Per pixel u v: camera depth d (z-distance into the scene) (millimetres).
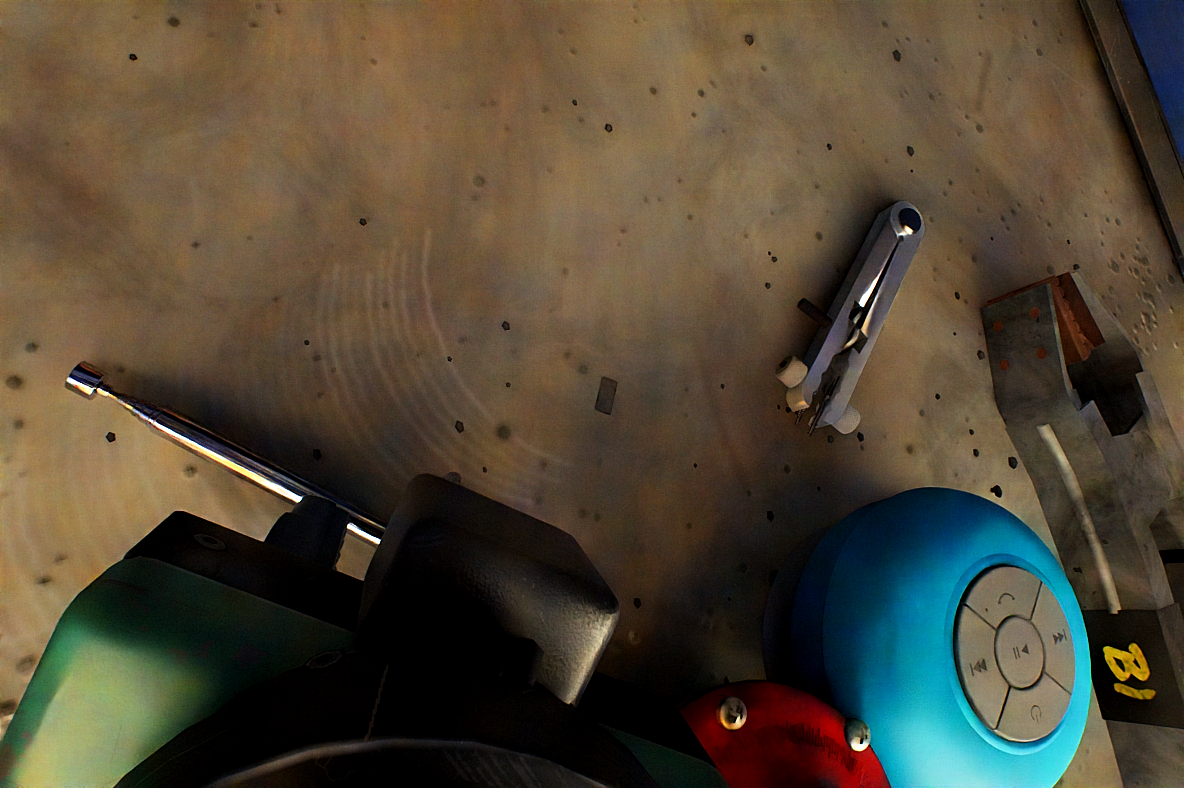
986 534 212
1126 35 386
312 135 214
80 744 74
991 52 356
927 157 321
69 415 177
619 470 232
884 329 290
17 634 164
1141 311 362
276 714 61
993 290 321
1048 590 214
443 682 66
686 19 281
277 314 200
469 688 65
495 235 231
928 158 321
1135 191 382
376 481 202
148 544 91
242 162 205
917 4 340
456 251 225
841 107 306
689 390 248
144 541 92
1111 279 358
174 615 77
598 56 261
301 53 218
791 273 276
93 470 176
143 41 200
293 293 203
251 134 207
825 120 300
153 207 193
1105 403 317
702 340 254
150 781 58
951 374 300
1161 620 273
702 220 265
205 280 195
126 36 199
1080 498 290
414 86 230
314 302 205
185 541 97
